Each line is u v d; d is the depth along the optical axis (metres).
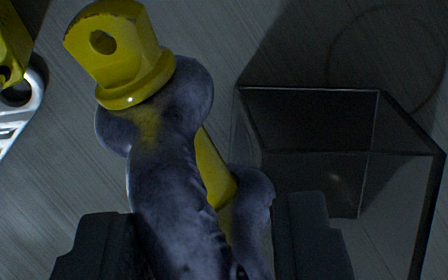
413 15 0.369
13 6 0.341
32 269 0.400
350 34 0.369
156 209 0.153
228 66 0.367
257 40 0.363
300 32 0.365
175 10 0.352
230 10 0.355
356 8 0.363
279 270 0.133
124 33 0.195
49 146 0.372
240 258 0.207
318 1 0.359
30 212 0.386
